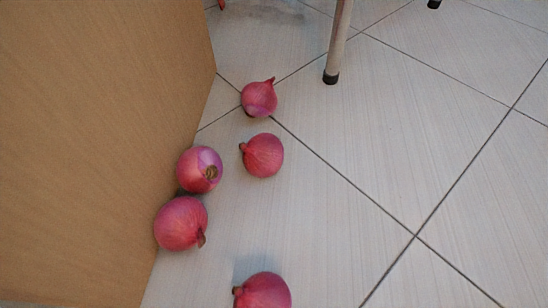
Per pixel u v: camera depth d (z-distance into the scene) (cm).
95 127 24.3
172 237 33.3
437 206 42.3
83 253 23.7
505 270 36.4
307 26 73.8
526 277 35.8
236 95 57.4
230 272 36.5
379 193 43.5
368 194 43.4
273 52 66.6
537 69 62.8
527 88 58.8
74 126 21.9
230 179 45.2
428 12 78.6
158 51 34.8
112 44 25.9
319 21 75.4
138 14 29.8
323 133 51.0
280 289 29.7
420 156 47.8
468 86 59.3
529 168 46.2
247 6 80.7
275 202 42.7
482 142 49.7
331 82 58.3
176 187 43.1
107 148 26.1
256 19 76.1
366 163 47.0
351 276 36.2
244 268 36.8
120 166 28.3
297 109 54.8
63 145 20.9
